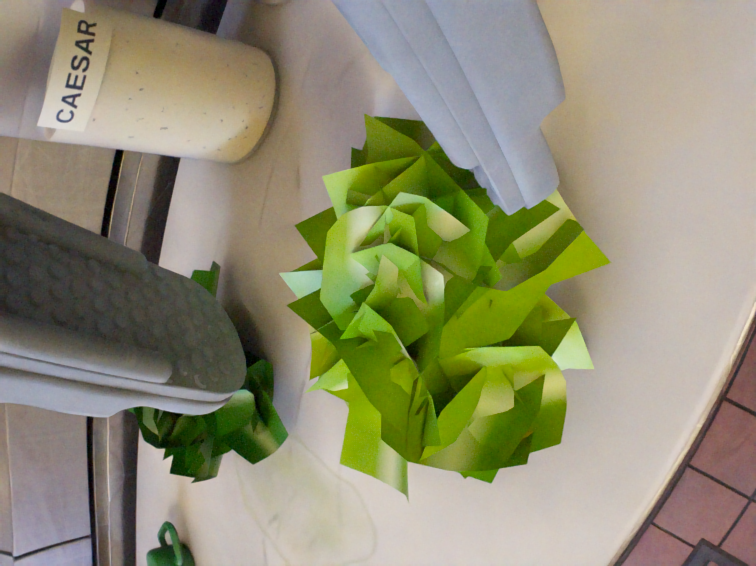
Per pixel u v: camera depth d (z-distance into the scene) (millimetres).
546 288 121
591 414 135
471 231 112
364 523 191
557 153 141
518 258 124
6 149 220
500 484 153
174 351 85
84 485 325
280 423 201
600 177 133
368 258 124
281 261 221
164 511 319
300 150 213
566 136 139
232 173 247
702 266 115
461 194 114
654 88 121
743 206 108
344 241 128
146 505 342
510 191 74
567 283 140
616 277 131
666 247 122
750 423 808
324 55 205
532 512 146
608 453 131
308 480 212
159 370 76
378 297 123
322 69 205
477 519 158
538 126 63
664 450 121
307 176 210
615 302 131
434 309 115
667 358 122
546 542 142
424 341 120
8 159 222
